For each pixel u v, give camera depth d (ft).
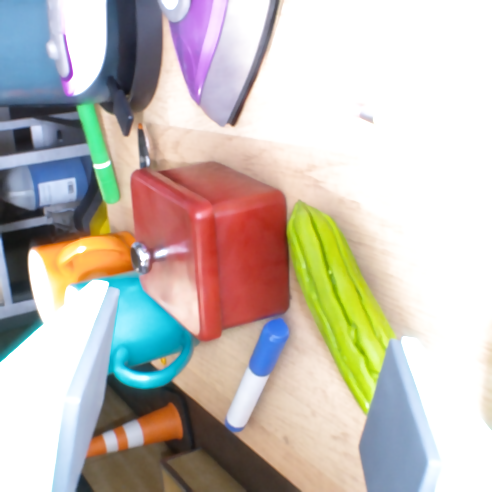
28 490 0.272
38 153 6.479
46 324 0.361
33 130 9.724
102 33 1.503
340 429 1.684
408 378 0.390
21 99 2.116
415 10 1.218
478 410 1.279
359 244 1.481
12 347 17.413
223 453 10.520
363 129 1.397
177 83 2.064
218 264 1.642
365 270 1.481
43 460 0.295
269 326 1.774
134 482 11.636
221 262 1.644
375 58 1.327
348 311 1.378
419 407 0.367
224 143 1.894
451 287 1.276
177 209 1.639
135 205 1.866
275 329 1.773
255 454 9.589
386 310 1.448
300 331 1.752
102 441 11.217
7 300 6.583
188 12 1.568
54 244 2.538
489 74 1.112
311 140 1.553
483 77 1.123
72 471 0.343
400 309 1.409
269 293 1.722
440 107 1.213
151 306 2.148
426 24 1.203
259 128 1.727
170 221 1.688
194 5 1.541
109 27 2.034
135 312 2.127
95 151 2.539
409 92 1.269
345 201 1.492
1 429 0.283
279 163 1.682
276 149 1.681
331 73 1.448
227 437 10.278
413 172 1.301
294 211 1.529
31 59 2.002
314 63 1.489
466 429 0.349
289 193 1.671
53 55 1.511
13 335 18.140
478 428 0.352
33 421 0.291
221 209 1.615
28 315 15.084
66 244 2.534
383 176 1.374
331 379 1.675
